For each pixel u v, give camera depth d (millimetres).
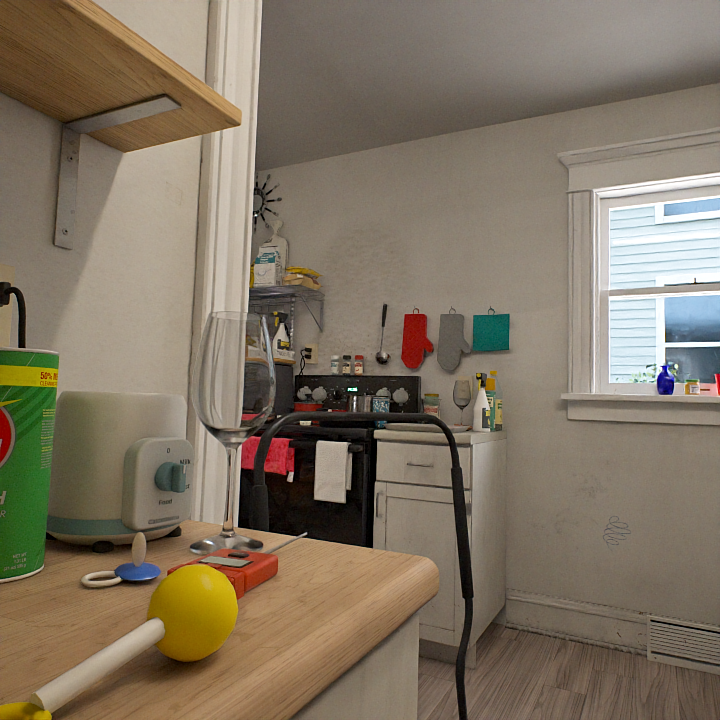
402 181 3170
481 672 2233
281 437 2590
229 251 946
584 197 2712
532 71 2476
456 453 1396
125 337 777
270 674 313
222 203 926
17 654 320
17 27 517
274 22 2203
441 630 2240
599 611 2536
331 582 463
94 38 529
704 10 2082
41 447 463
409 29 2222
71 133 704
